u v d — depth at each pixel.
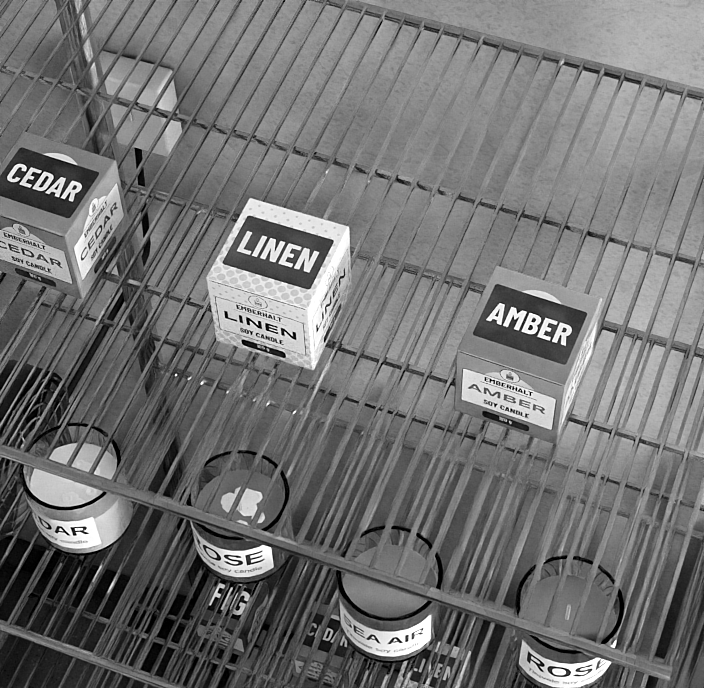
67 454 1.208
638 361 0.967
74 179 0.974
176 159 1.546
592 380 1.582
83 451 1.209
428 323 1.608
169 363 1.311
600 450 1.675
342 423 1.605
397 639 1.126
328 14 1.315
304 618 1.184
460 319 1.582
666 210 1.030
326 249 0.940
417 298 1.581
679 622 1.479
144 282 1.007
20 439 1.408
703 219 1.344
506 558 1.933
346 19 1.312
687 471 1.245
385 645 1.134
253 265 0.935
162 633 2.460
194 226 1.623
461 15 1.262
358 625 1.124
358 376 1.733
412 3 1.271
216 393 1.875
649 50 1.220
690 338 1.475
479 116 1.345
